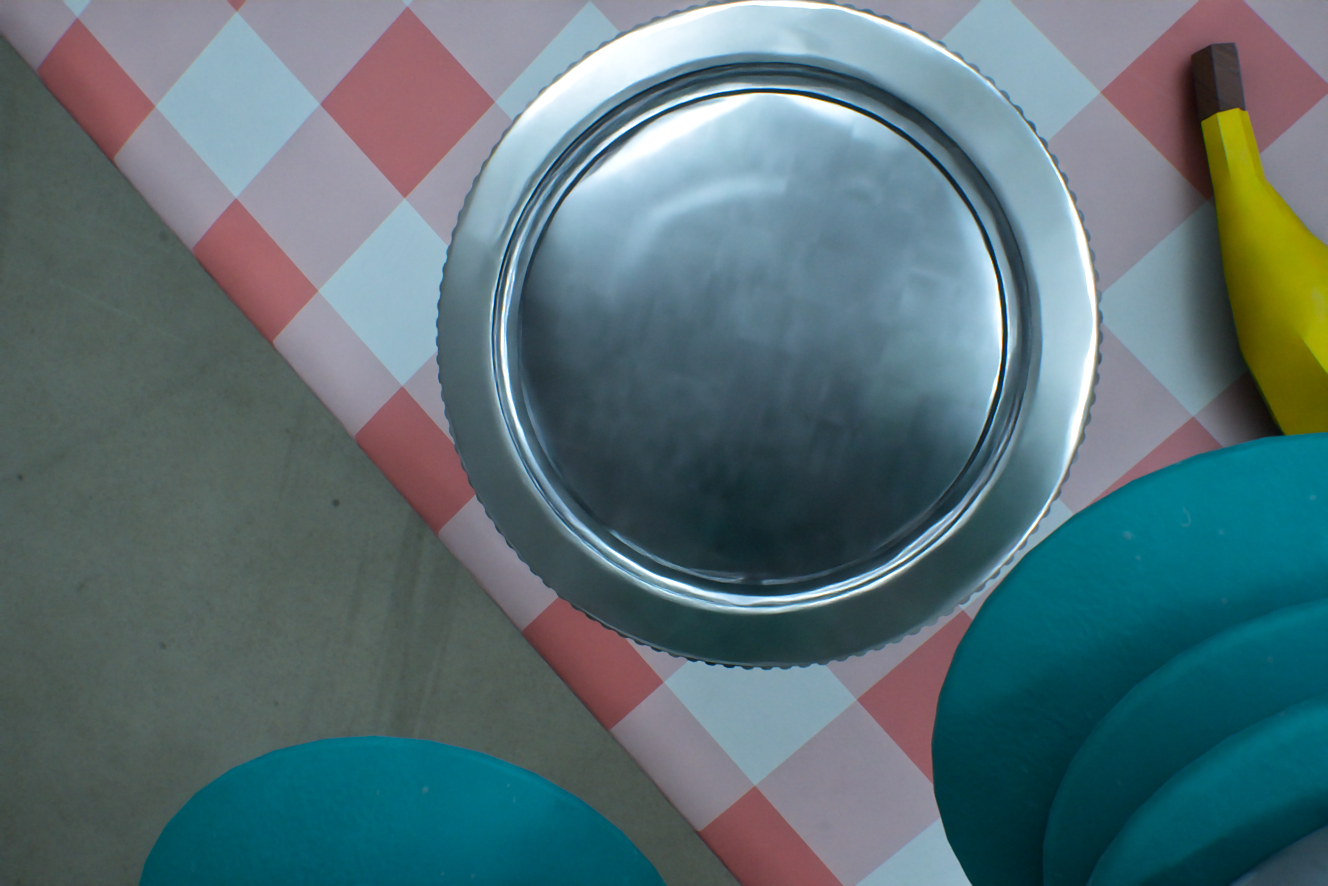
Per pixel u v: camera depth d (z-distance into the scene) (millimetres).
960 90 108
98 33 276
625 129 118
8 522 1156
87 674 1149
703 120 116
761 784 255
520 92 256
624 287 119
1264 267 208
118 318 1115
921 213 112
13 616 1162
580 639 261
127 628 1136
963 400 113
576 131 116
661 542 120
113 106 276
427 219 262
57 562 1147
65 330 1128
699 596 119
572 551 119
